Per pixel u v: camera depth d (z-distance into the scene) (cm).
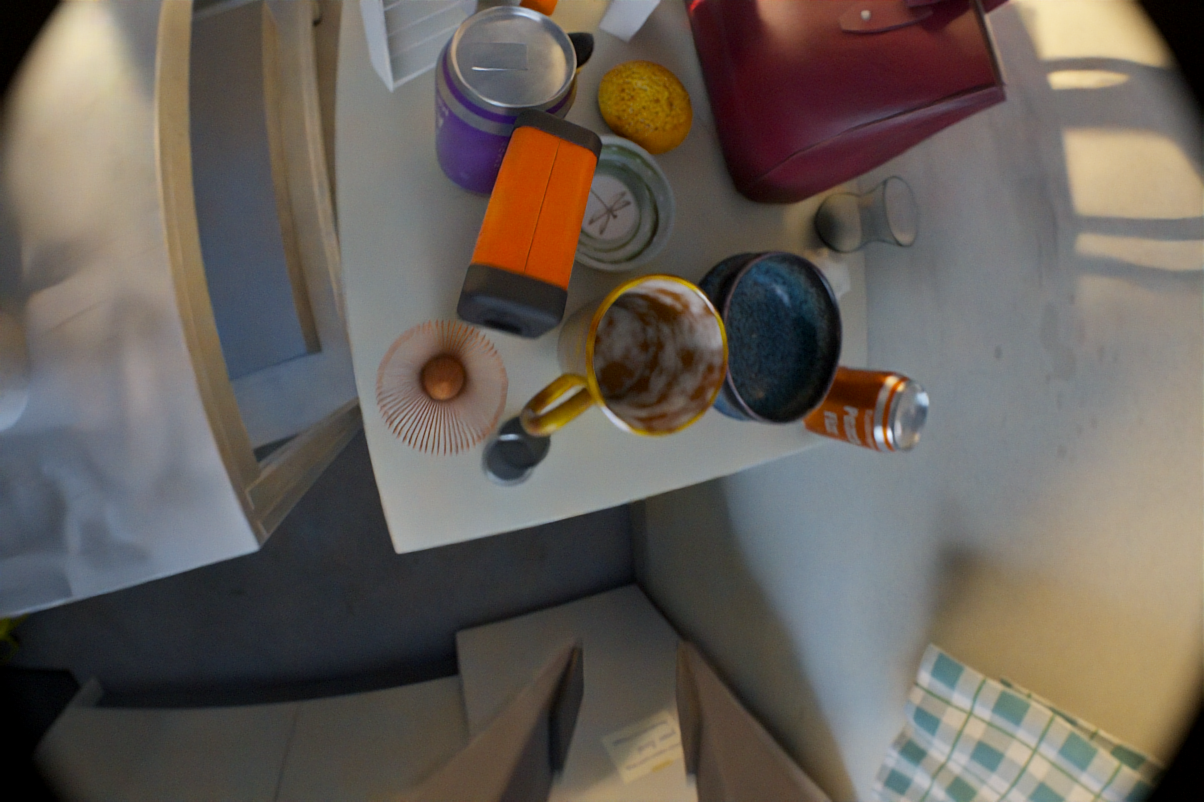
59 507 15.8
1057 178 18.8
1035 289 23.2
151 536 19.4
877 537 43.1
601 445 30.6
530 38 14.0
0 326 11.1
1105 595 18.0
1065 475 22.3
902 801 29.5
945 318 32.1
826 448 49.9
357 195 21.9
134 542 18.9
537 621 104.2
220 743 58.1
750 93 23.1
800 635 57.4
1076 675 19.2
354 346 23.5
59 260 13.9
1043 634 23.1
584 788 56.0
